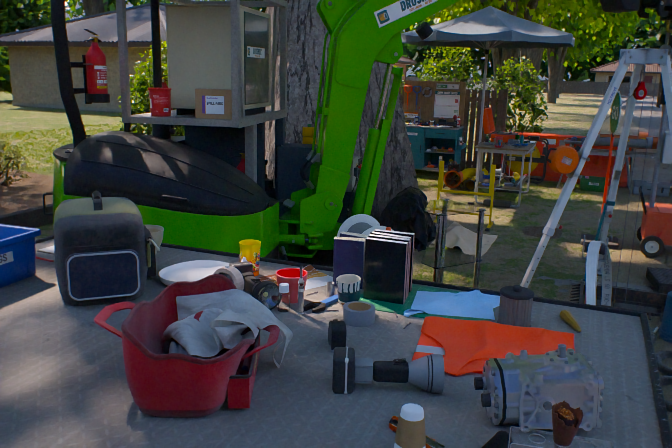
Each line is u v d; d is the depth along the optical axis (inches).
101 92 139.95
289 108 276.36
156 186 127.81
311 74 277.00
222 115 145.46
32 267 90.97
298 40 275.88
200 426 54.17
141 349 52.77
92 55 137.69
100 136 139.13
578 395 53.22
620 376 65.23
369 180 162.67
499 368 54.43
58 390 59.56
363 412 57.06
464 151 451.18
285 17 173.84
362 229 151.10
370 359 61.36
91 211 83.27
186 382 53.15
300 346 70.41
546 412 53.62
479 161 342.16
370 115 283.10
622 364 67.99
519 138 356.46
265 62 167.36
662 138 251.38
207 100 145.13
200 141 172.01
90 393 59.16
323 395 59.88
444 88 440.92
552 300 85.63
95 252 78.45
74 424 53.99
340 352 60.70
